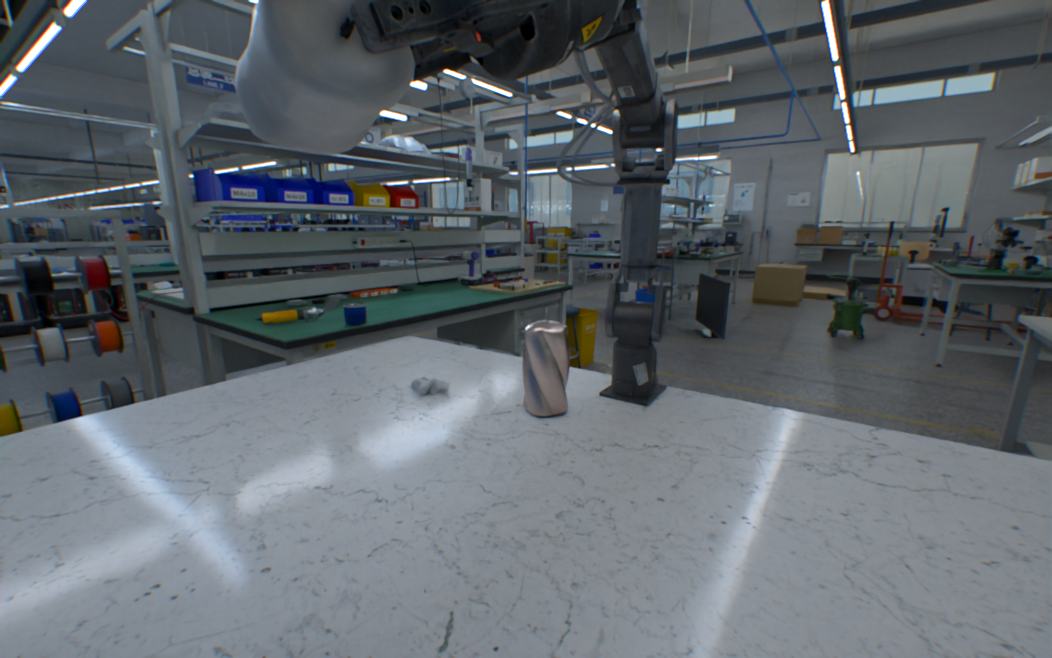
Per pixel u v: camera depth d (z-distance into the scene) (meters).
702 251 6.254
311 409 0.687
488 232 3.364
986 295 4.239
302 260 2.172
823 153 9.516
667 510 0.444
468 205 2.911
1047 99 7.612
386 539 0.402
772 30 7.924
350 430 0.617
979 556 0.383
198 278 1.835
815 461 0.538
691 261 5.522
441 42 0.269
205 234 1.830
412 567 0.369
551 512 0.441
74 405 1.743
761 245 10.490
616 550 0.389
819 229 9.867
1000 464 0.532
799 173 9.822
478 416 0.663
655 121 0.607
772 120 9.944
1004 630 0.313
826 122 9.397
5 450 0.560
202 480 0.495
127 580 0.355
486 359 0.948
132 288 1.869
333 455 0.550
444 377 0.834
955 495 0.470
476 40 0.253
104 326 1.798
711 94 10.559
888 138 8.874
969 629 0.314
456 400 0.724
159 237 11.942
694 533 0.411
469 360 0.940
